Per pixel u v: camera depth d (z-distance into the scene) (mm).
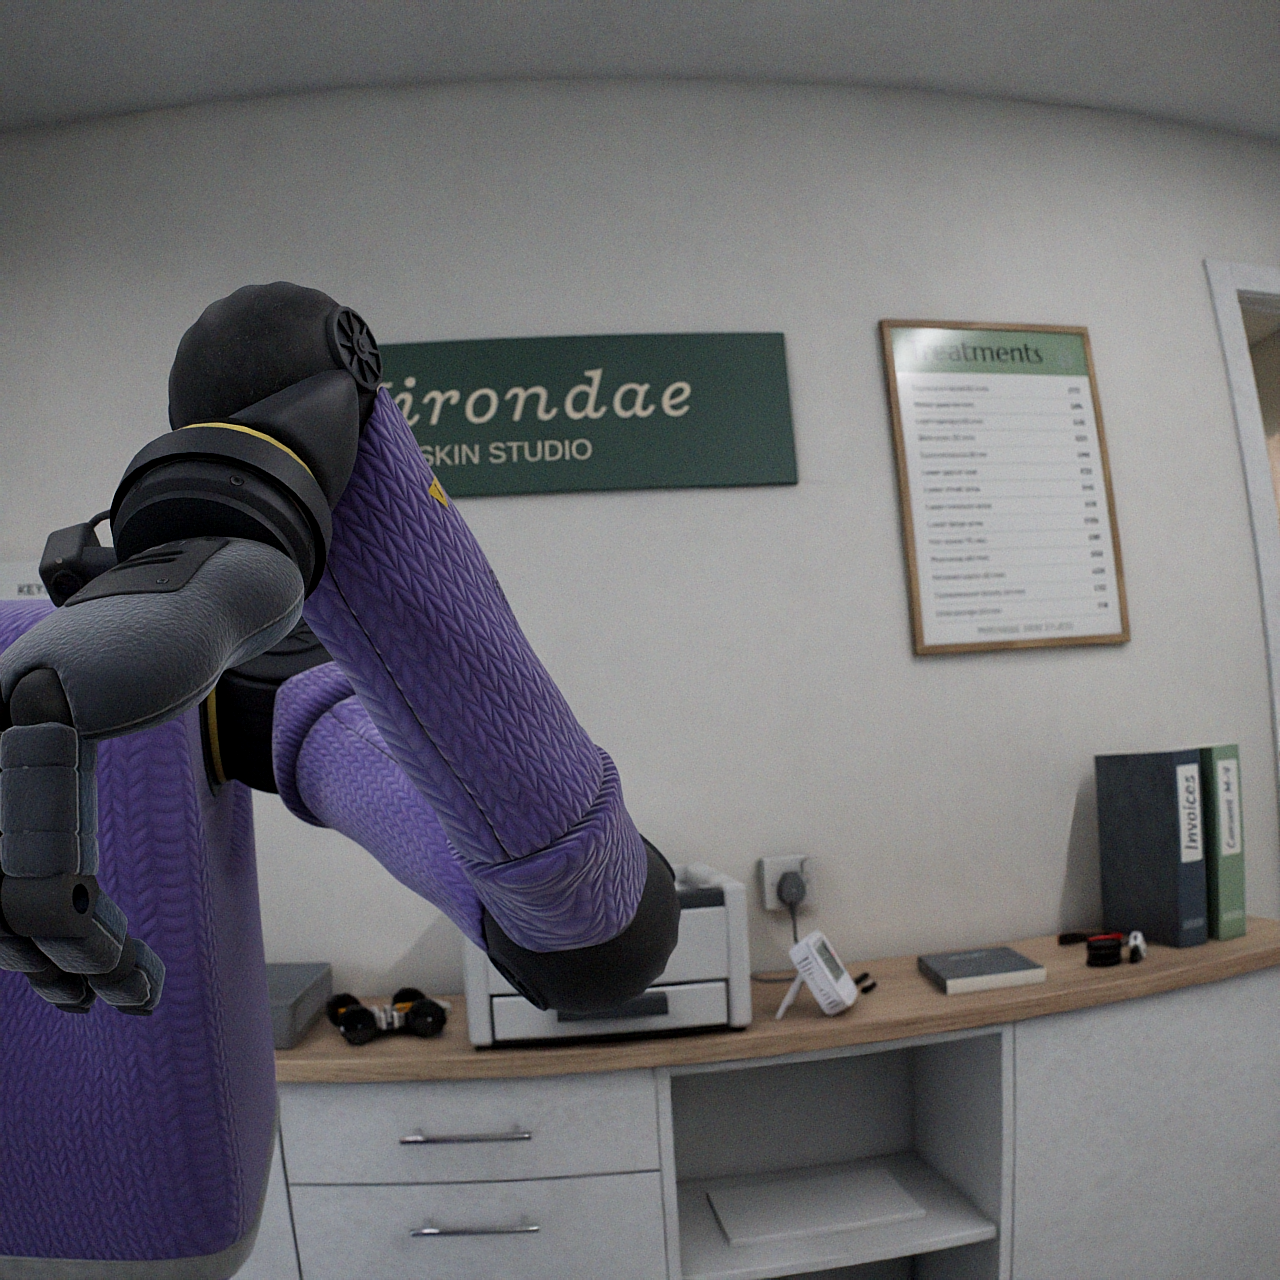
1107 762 1856
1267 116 2102
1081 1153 1442
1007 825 1926
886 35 1909
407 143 1982
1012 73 2025
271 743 701
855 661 1936
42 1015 566
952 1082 1638
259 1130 688
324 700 665
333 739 646
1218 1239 1442
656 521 1934
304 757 654
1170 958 1549
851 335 2014
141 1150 559
